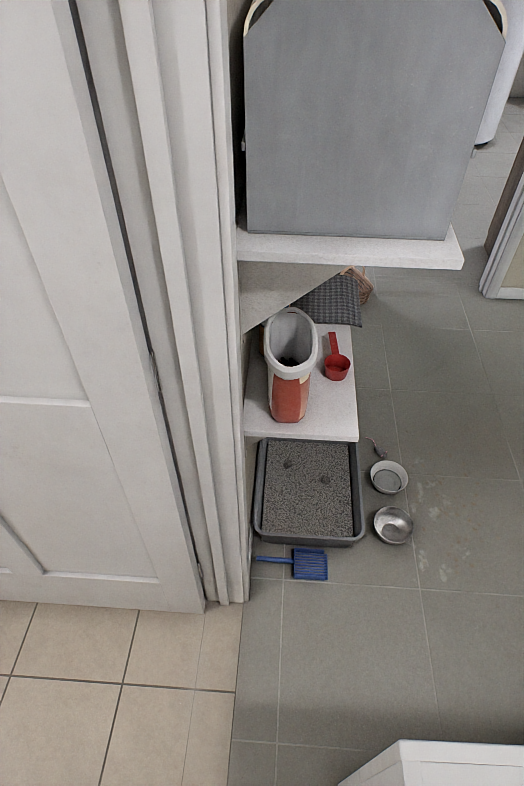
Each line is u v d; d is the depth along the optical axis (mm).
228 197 591
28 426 877
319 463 1907
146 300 707
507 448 2011
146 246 641
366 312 2599
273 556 1697
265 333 1016
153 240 634
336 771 1302
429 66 596
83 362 746
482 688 1433
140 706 1398
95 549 1281
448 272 2851
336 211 740
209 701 1407
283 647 1503
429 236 760
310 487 1835
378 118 642
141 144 546
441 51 585
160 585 1403
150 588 1425
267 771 1301
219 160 559
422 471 1934
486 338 2465
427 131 650
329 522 1740
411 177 695
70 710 1391
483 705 1405
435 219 739
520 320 2562
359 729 1365
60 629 1534
